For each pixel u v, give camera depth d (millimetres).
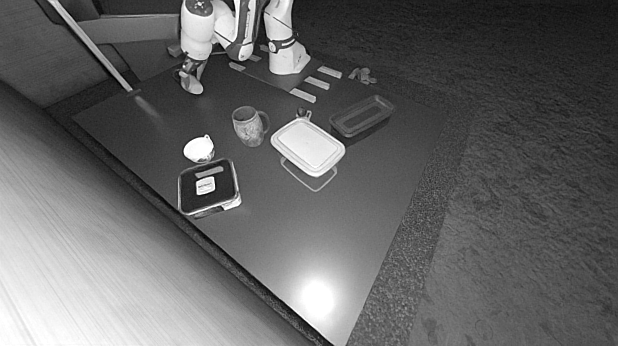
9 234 231
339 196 603
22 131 678
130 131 758
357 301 453
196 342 300
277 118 799
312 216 567
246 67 1015
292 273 485
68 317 191
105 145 718
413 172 652
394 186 622
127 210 726
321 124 779
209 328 368
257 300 944
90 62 2083
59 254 261
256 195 604
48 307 186
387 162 675
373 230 544
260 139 695
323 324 429
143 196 1413
